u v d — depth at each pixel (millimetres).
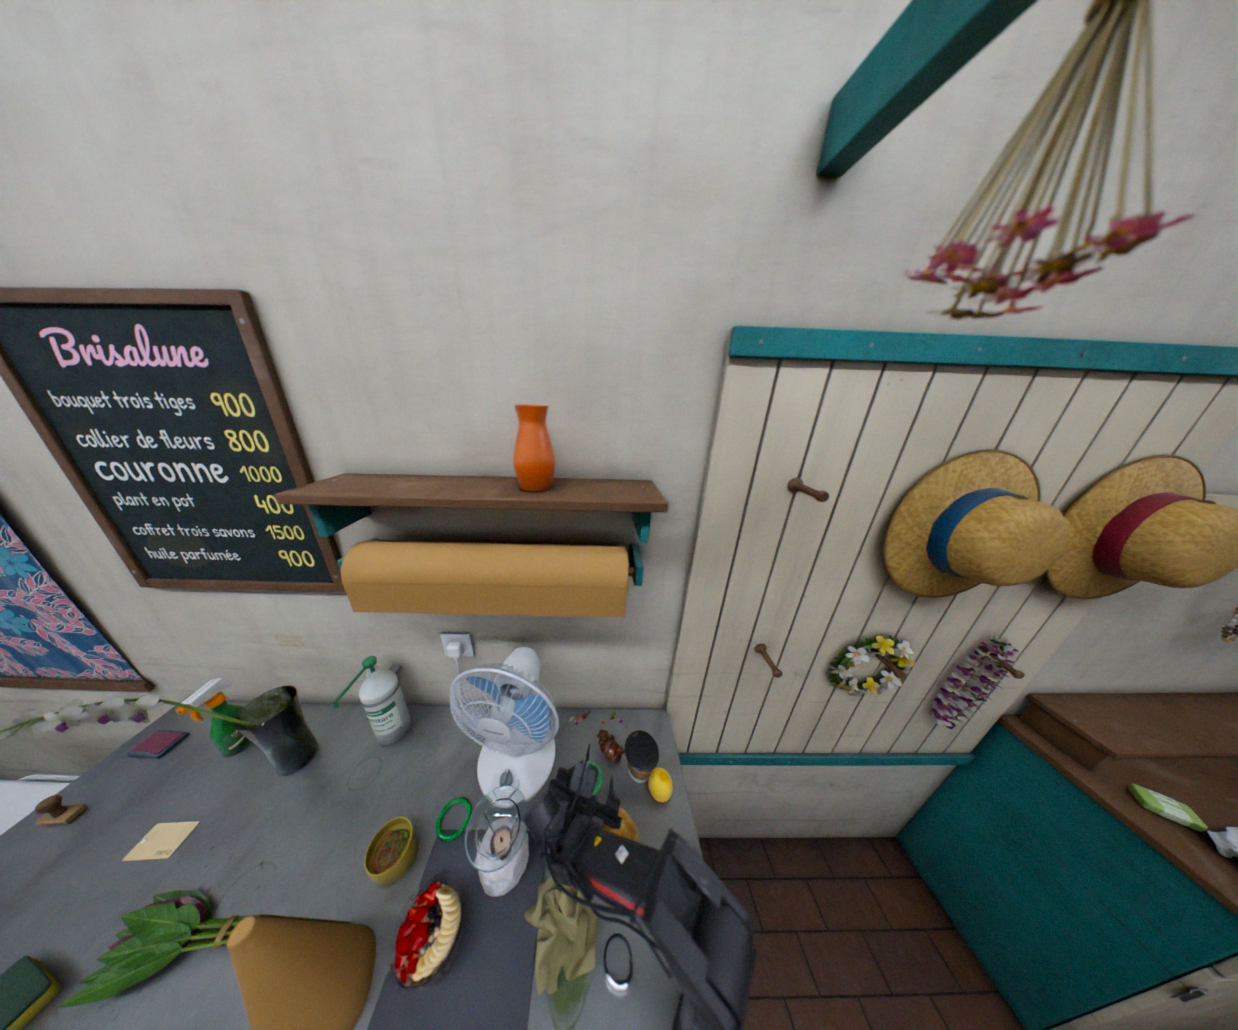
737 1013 263
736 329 495
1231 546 522
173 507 637
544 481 520
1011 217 226
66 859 570
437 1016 436
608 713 884
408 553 566
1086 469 602
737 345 504
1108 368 517
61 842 591
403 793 692
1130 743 751
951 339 500
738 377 536
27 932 488
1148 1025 727
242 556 684
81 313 498
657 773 687
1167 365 514
